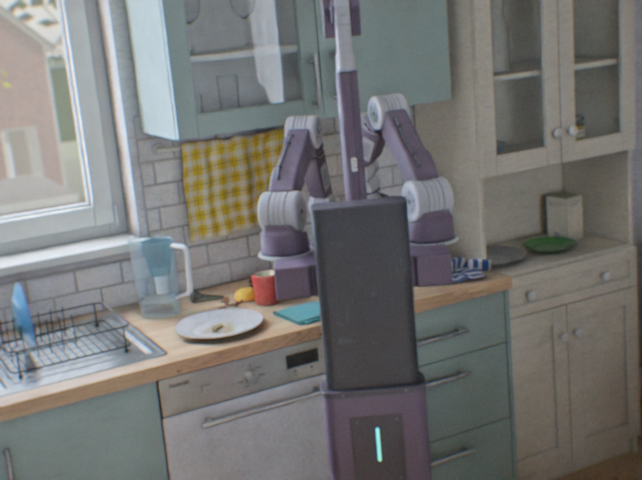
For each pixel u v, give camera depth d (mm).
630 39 3584
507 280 3226
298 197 2542
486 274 3228
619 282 3751
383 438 2442
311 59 3063
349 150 2402
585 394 3771
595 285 3705
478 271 3269
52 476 2626
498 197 3896
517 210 3951
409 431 2443
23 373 2745
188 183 3232
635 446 3958
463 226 3519
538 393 3659
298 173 2592
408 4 3208
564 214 3850
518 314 3545
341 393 2414
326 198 2879
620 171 3744
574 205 3860
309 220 3547
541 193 3994
